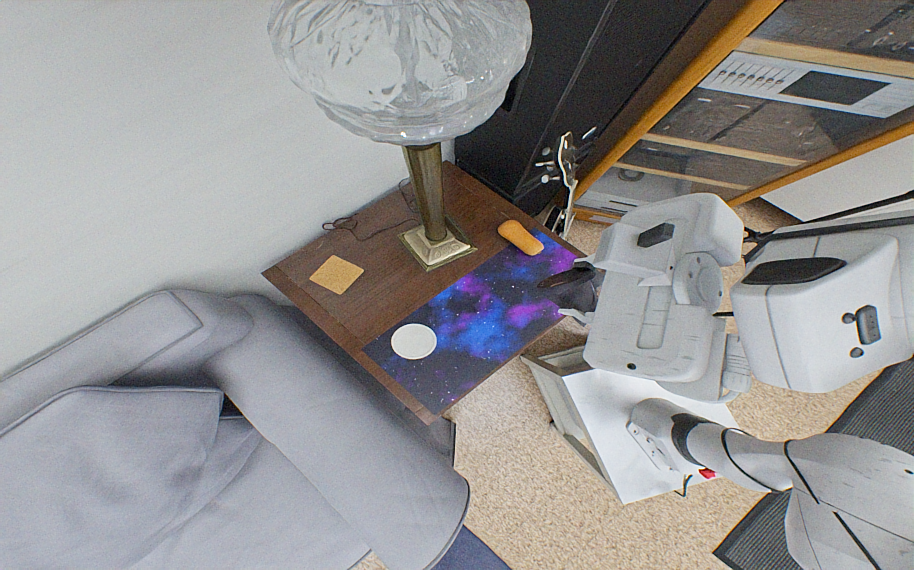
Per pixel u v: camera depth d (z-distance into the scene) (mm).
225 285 662
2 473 338
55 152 289
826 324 95
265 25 306
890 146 843
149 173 359
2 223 311
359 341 593
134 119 305
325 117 447
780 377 108
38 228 336
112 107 286
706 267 182
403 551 475
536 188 813
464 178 703
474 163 726
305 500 619
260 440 663
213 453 532
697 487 1008
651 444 636
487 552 952
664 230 133
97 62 255
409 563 470
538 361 930
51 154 288
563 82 388
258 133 402
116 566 462
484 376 573
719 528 974
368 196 715
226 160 407
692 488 1007
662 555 954
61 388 424
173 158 362
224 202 465
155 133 327
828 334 96
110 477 396
